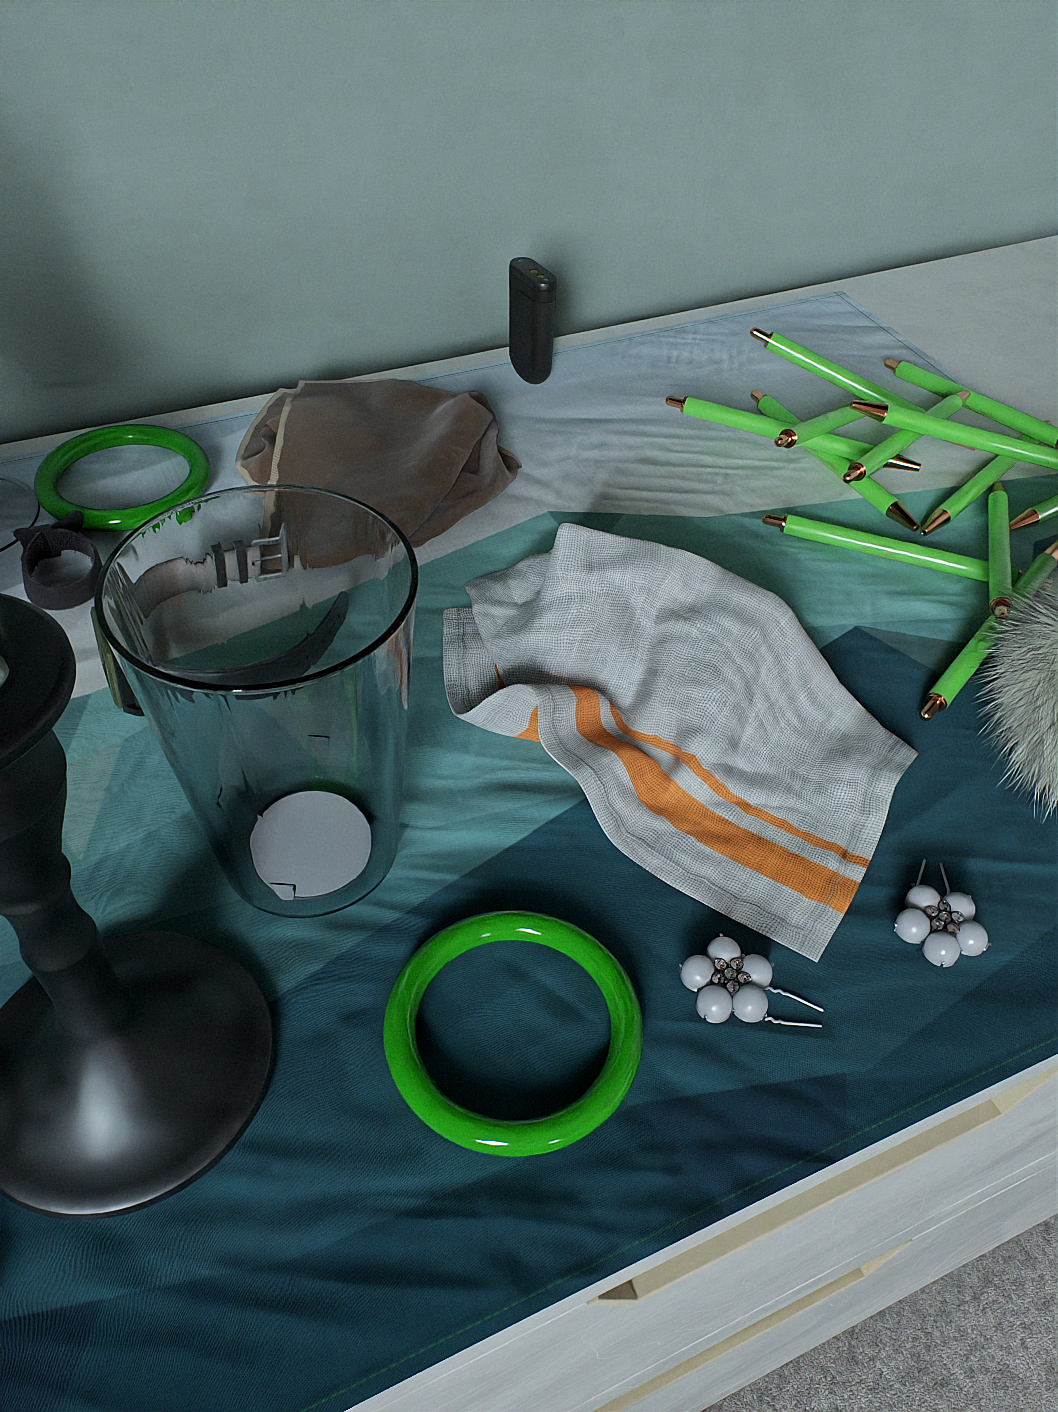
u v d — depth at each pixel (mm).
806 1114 352
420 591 519
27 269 584
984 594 532
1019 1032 374
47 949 286
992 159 810
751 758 444
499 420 622
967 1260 735
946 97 755
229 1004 361
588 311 750
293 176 608
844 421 594
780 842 424
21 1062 338
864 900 408
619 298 753
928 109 756
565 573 453
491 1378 362
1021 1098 418
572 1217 328
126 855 410
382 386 634
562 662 451
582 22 618
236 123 578
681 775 429
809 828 429
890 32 704
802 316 719
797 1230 413
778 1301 512
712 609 458
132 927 390
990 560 521
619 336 693
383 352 705
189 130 571
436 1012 371
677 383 657
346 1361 300
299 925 392
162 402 665
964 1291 846
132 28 531
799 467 601
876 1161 408
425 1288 313
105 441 581
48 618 237
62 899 277
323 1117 345
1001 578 501
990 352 696
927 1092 358
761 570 539
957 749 462
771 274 795
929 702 470
